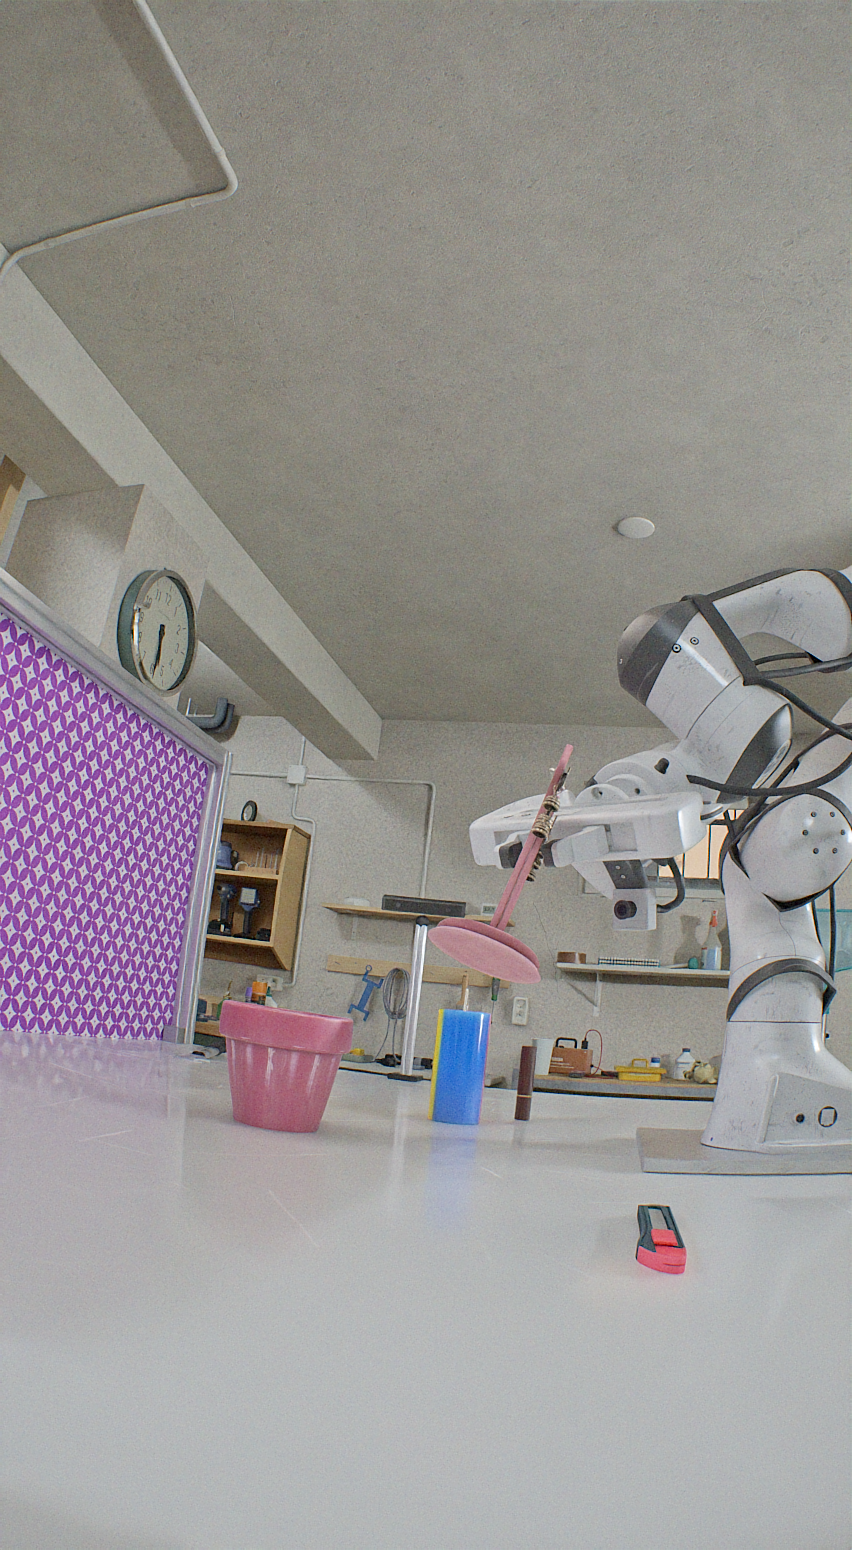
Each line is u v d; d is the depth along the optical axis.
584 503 2.268
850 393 1.672
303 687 3.246
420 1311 0.340
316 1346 0.281
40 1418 0.172
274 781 4.161
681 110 1.081
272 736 4.235
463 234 1.422
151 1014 1.746
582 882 3.858
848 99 0.975
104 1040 1.502
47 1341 0.228
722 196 1.243
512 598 2.845
